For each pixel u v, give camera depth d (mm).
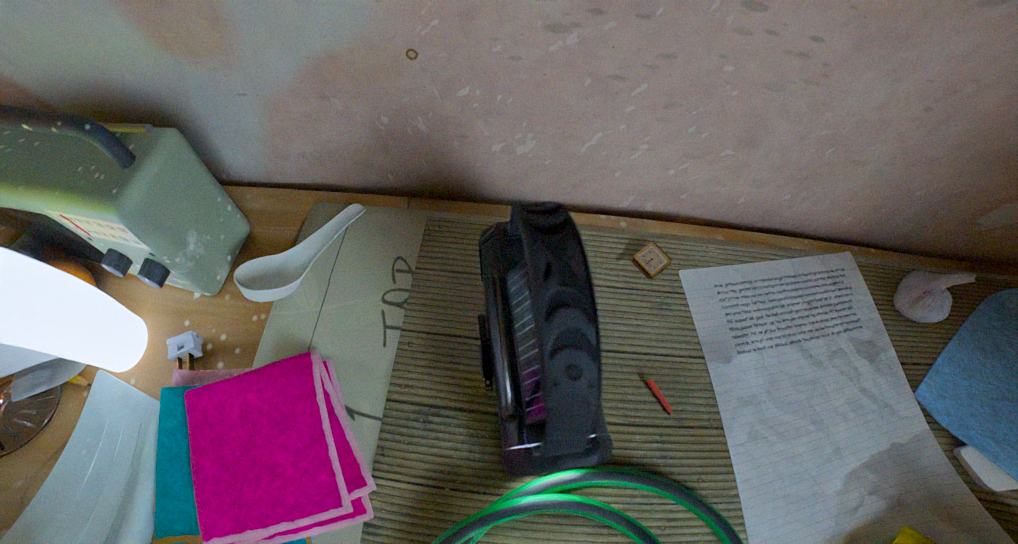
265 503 236
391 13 250
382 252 365
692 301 342
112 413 274
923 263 368
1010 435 269
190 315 328
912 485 255
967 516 244
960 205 320
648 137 323
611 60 266
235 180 427
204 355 310
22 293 201
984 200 310
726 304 341
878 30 203
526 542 250
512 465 217
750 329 329
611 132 324
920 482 256
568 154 351
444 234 374
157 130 249
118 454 258
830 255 369
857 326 329
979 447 262
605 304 341
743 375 309
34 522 233
